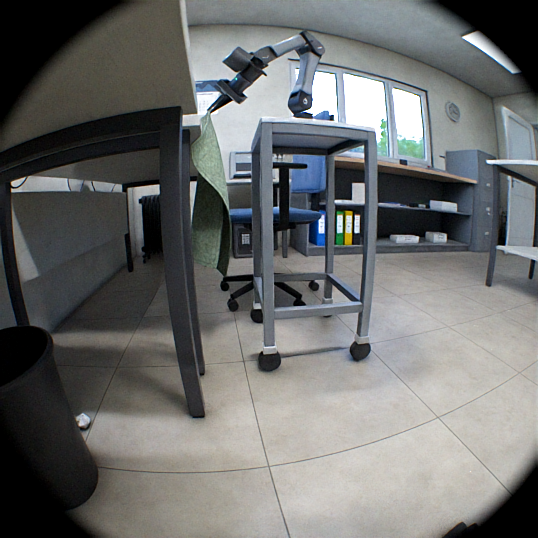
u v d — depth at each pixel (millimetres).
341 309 854
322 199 2801
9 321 701
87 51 180
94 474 388
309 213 1288
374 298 1504
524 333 946
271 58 710
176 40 219
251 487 453
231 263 2341
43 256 829
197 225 880
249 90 2540
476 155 2650
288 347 1025
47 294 1030
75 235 1125
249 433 611
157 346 1007
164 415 649
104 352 926
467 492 349
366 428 609
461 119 3109
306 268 2155
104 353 919
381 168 2688
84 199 1208
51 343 357
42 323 958
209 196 849
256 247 1138
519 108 2602
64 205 991
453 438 515
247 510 395
